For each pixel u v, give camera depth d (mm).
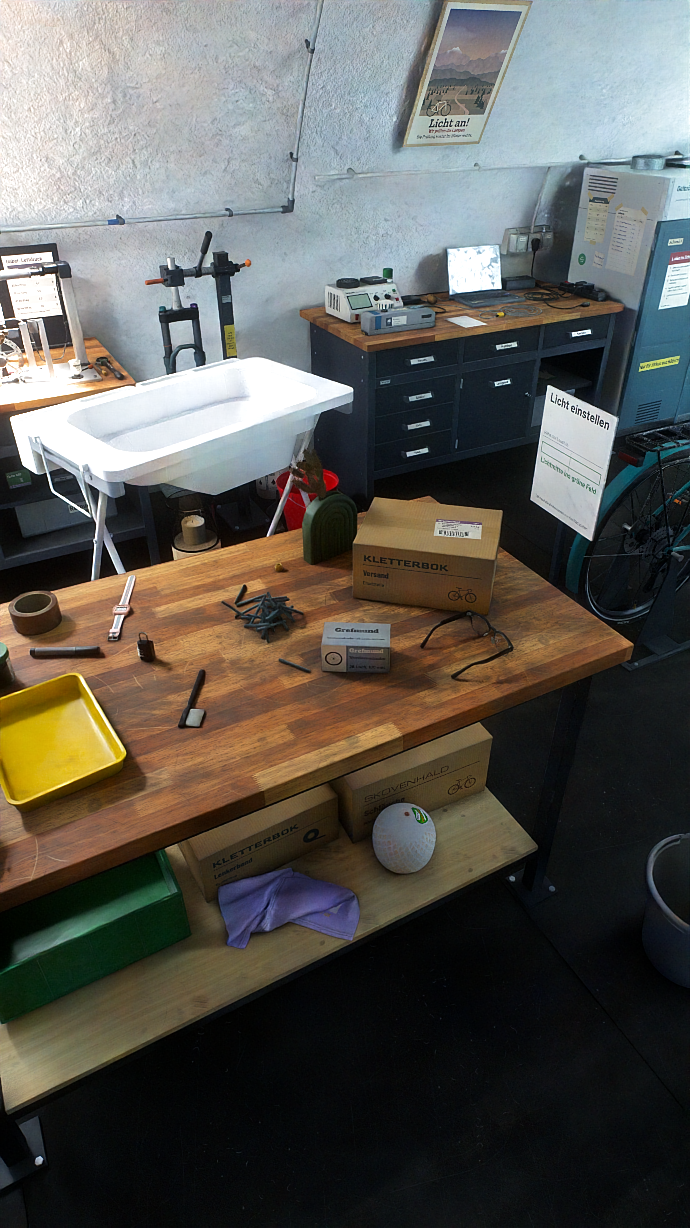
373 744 1283
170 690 1398
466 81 3271
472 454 3873
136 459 1880
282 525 3627
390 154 3470
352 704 1365
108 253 3212
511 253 4136
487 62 3235
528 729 2501
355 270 3838
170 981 1590
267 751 1270
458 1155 1508
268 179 3292
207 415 2446
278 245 3552
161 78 2786
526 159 3811
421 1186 1466
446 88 3260
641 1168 1489
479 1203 1443
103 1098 1595
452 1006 1751
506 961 1841
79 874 1103
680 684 2685
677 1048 1674
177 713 1347
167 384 2348
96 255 3197
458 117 3412
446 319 3581
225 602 1580
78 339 2923
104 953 1555
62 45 2565
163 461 1904
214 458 2079
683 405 4393
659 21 3461
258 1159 1504
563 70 3486
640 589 3188
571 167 4009
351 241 3713
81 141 2847
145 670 1446
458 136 3501
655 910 1697
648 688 2668
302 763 1247
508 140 3681
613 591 2994
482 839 1886
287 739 1293
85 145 2864
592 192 3934
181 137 2993
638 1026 1713
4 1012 1497
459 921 1929
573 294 3997
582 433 2270
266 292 3682
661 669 2754
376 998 1767
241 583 1697
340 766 1262
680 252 3779
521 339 3643
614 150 4044
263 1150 1516
